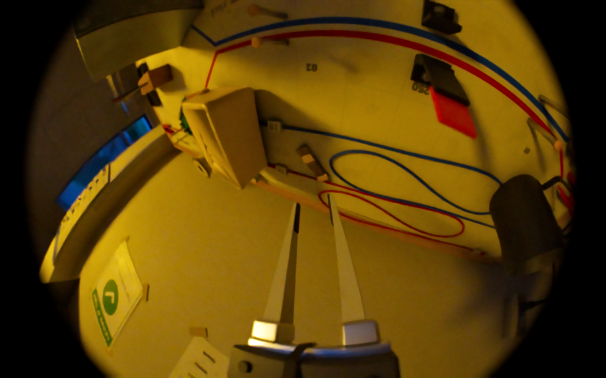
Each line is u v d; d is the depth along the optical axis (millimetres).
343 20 72
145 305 137
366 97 111
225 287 204
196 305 171
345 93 118
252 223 300
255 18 90
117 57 55
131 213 298
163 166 459
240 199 345
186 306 165
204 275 215
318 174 206
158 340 94
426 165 121
